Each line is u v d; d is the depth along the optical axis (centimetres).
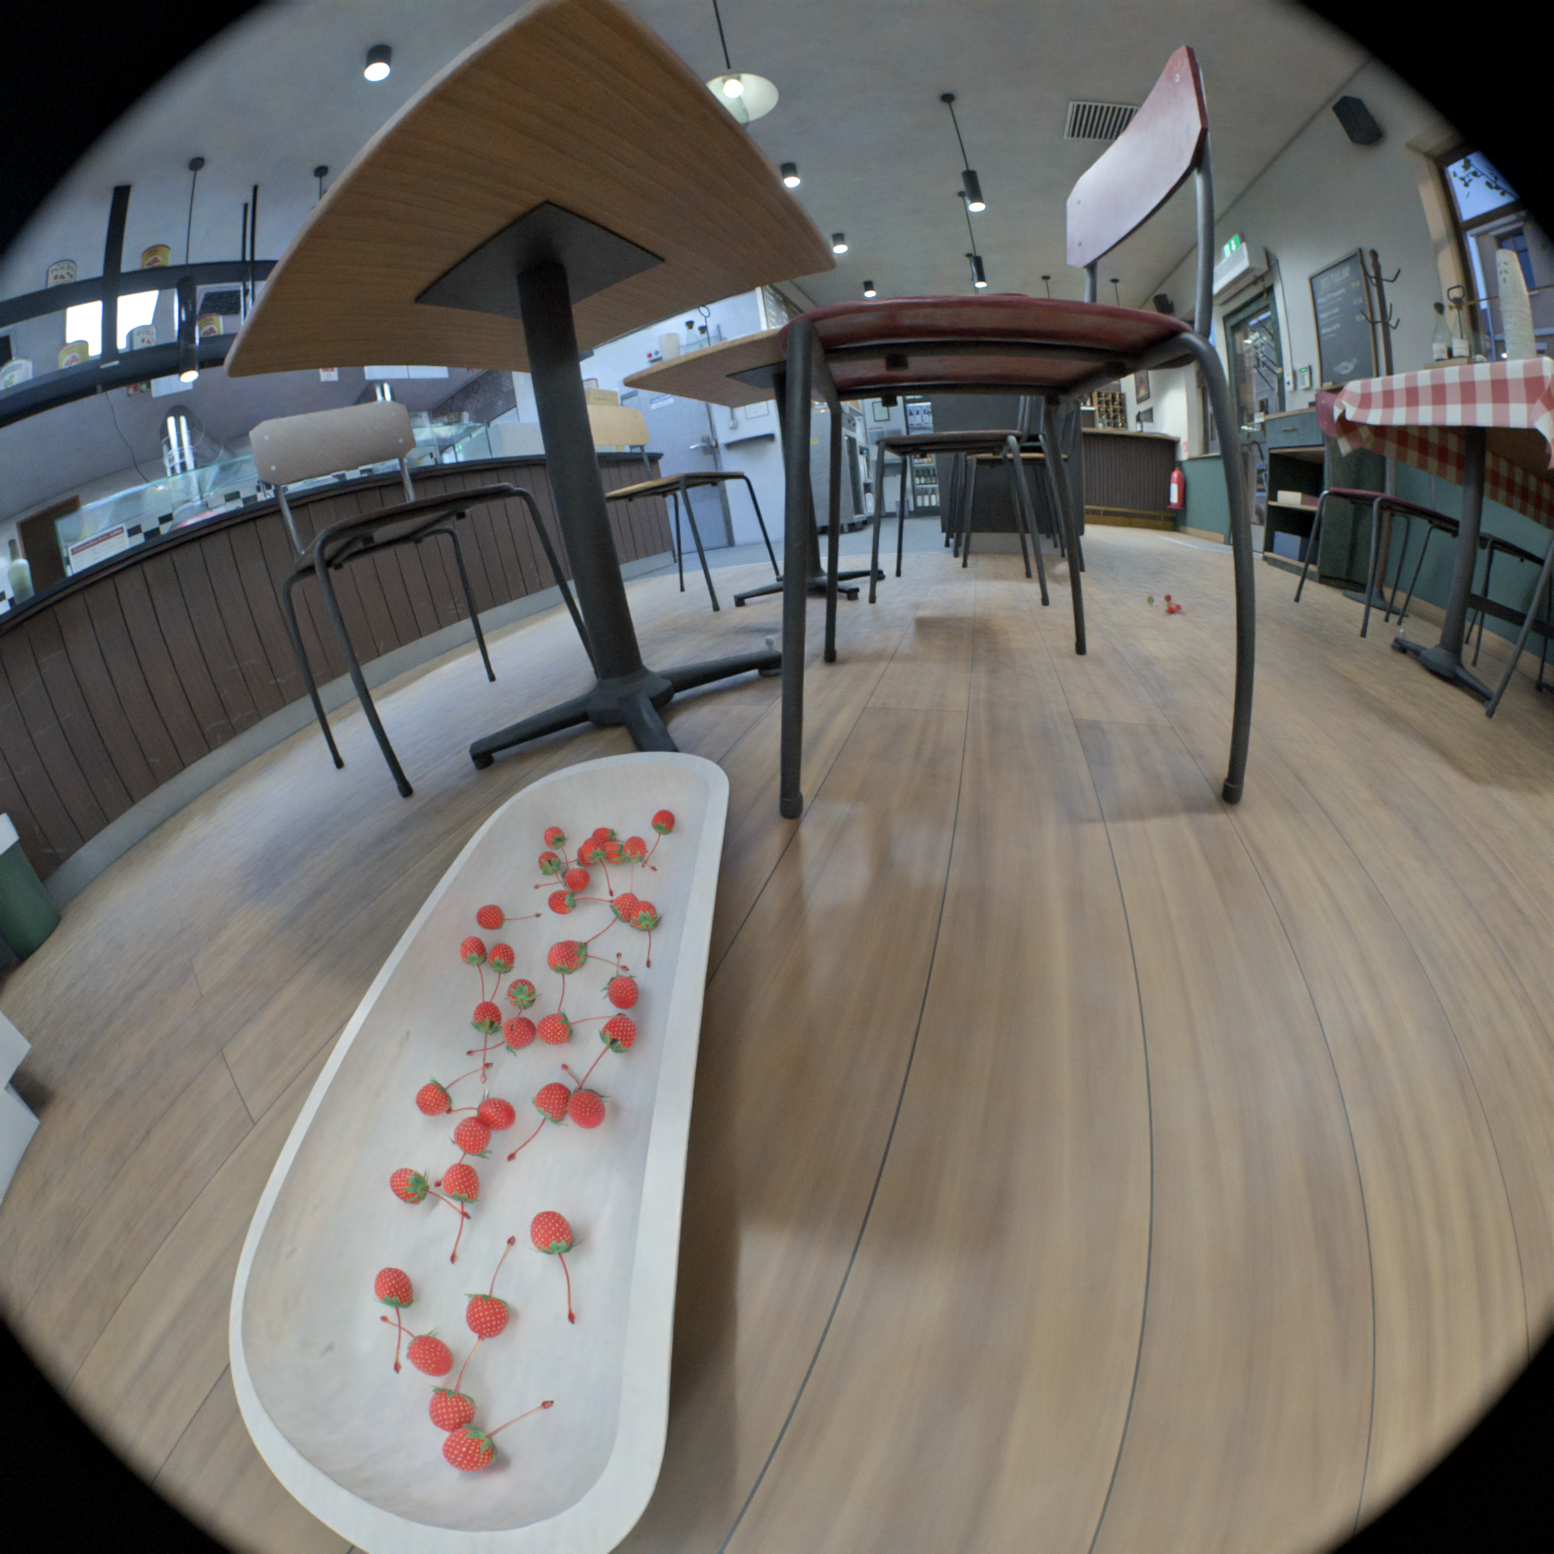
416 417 177.6
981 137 127.8
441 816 58.1
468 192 21.0
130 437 122.1
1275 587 138.8
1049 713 59.3
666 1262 12.3
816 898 37.8
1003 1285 13.7
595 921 36.4
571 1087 24.2
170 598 83.4
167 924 41.5
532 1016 28.9
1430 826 25.9
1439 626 94.2
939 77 80.9
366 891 45.2
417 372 189.0
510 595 238.3
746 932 35.7
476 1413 7.9
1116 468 416.1
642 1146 20.2
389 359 47.9
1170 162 14.1
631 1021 26.2
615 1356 11.2
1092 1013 24.9
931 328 30.9
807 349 27.6
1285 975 22.0
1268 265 114.9
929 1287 14.5
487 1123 20.2
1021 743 53.7
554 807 46.3
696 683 78.8
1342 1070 15.1
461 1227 15.8
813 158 165.0
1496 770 26.8
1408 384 31.6
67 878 53.1
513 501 225.9
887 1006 28.6
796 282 368.7
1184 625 90.7
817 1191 19.5
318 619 143.4
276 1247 9.7
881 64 76.3
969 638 91.0
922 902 35.7
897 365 35.0
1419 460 48.8
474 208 23.8
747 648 102.8
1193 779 42.4
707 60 72.0
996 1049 24.6
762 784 53.6
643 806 46.8
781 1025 28.5
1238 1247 10.8
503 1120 20.7
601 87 12.9
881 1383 10.9
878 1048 26.2
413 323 41.4
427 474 171.6
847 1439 8.8
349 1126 17.7
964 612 109.9
